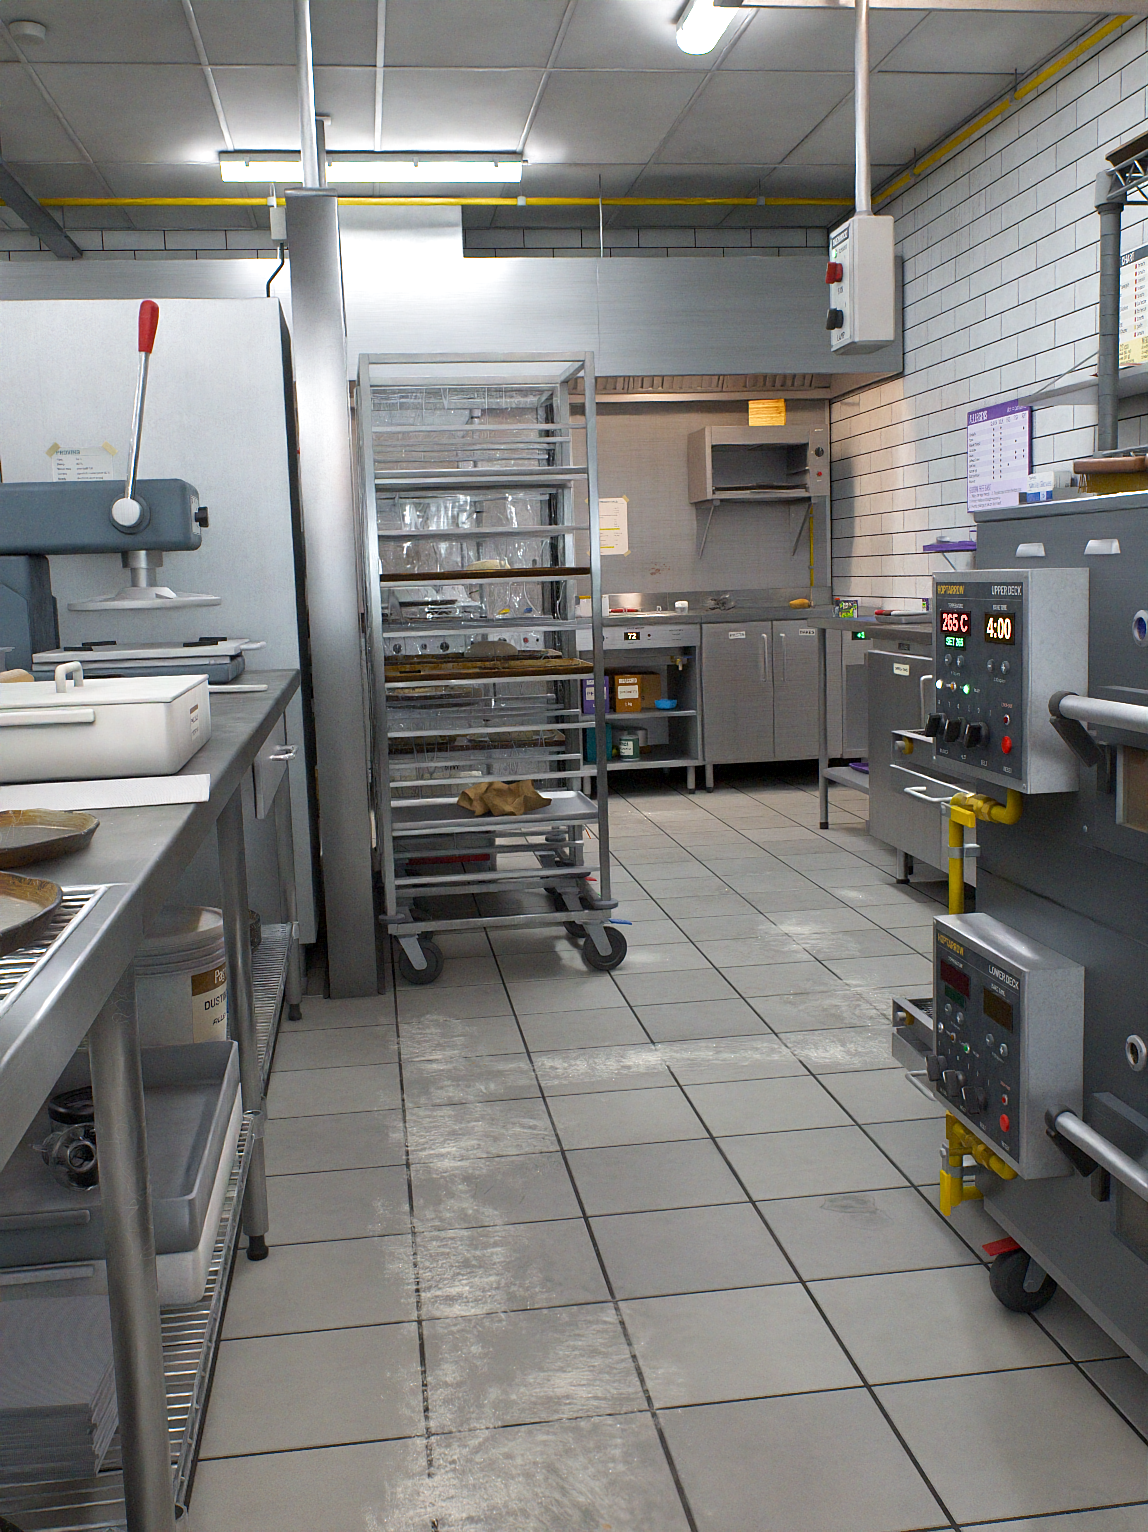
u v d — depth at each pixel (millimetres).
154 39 4763
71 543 3190
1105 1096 1763
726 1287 2265
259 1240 2409
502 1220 2528
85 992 848
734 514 7837
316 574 3765
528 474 3903
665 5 4624
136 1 4448
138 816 1372
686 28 4646
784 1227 2463
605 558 7771
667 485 7769
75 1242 1690
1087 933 1817
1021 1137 1857
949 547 5810
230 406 3712
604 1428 1902
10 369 3629
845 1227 2456
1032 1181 2010
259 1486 1804
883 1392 1962
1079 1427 1867
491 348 6486
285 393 3789
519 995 3881
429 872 5549
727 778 7770
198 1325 2203
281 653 3805
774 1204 2554
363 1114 3053
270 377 3717
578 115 5706
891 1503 1730
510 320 6482
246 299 3685
